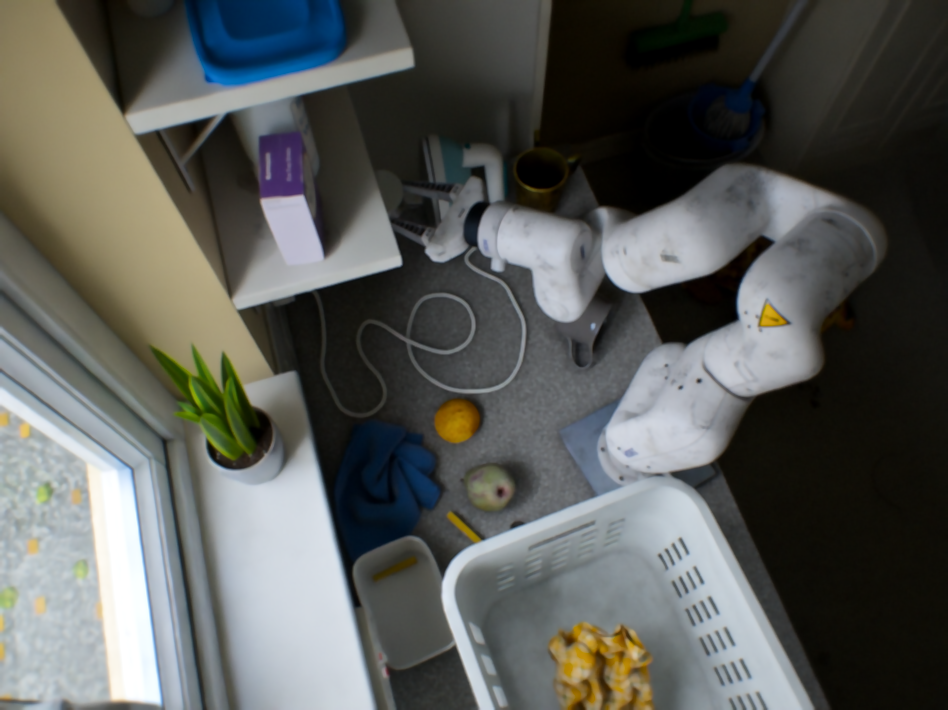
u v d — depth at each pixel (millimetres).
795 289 722
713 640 1088
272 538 999
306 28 660
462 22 1262
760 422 2271
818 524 2145
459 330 1402
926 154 2461
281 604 965
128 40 670
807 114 2366
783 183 816
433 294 1426
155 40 669
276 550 993
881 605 2053
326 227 946
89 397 802
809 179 2628
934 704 1952
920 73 2247
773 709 984
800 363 751
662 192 2525
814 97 2311
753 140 2368
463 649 955
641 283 902
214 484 1030
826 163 2535
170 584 892
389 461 1291
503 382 1352
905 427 2257
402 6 1201
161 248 789
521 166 1444
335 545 995
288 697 920
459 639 960
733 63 2466
